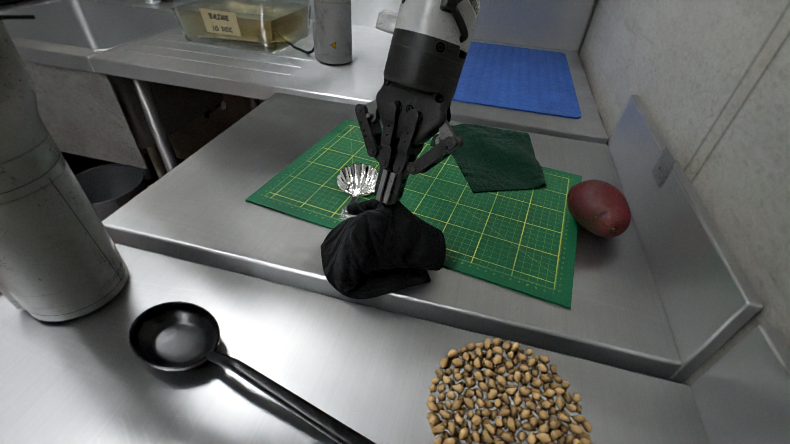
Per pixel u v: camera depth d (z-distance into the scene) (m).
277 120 0.752
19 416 0.318
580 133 0.774
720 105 0.440
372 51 1.119
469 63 1.069
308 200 0.557
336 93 0.869
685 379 0.402
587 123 0.811
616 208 0.483
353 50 1.118
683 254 0.424
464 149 0.683
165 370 0.340
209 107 1.447
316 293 0.431
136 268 0.446
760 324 0.322
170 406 0.330
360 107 0.415
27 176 0.305
